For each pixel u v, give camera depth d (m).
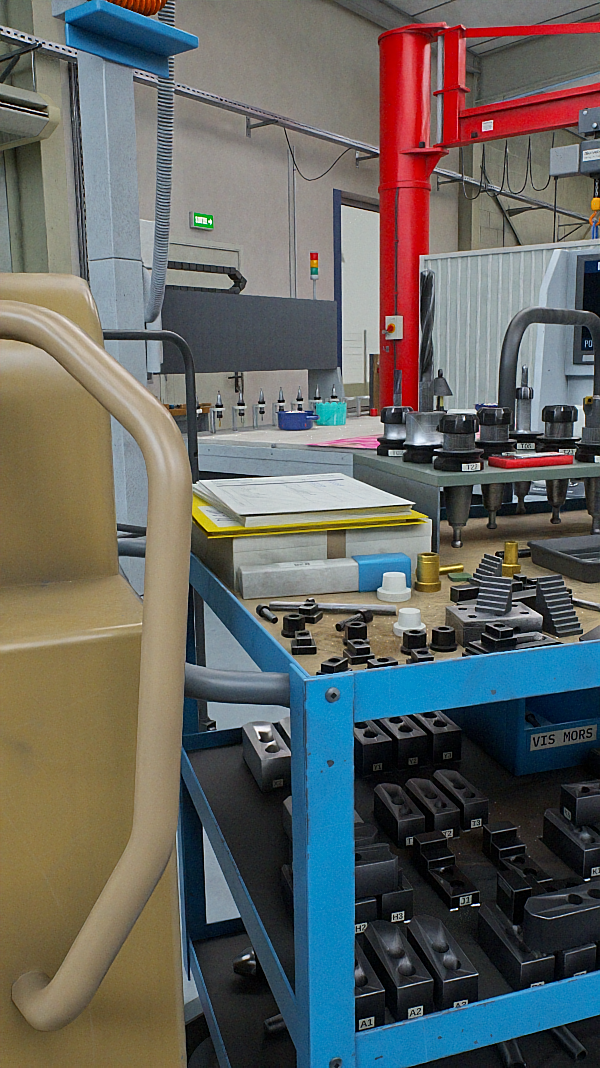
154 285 3.659
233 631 0.902
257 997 1.277
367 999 0.768
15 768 0.554
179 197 6.764
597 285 2.680
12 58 5.489
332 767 0.682
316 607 0.881
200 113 6.846
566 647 0.733
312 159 8.001
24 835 0.564
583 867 0.988
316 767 0.678
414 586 0.993
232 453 4.296
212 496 1.138
